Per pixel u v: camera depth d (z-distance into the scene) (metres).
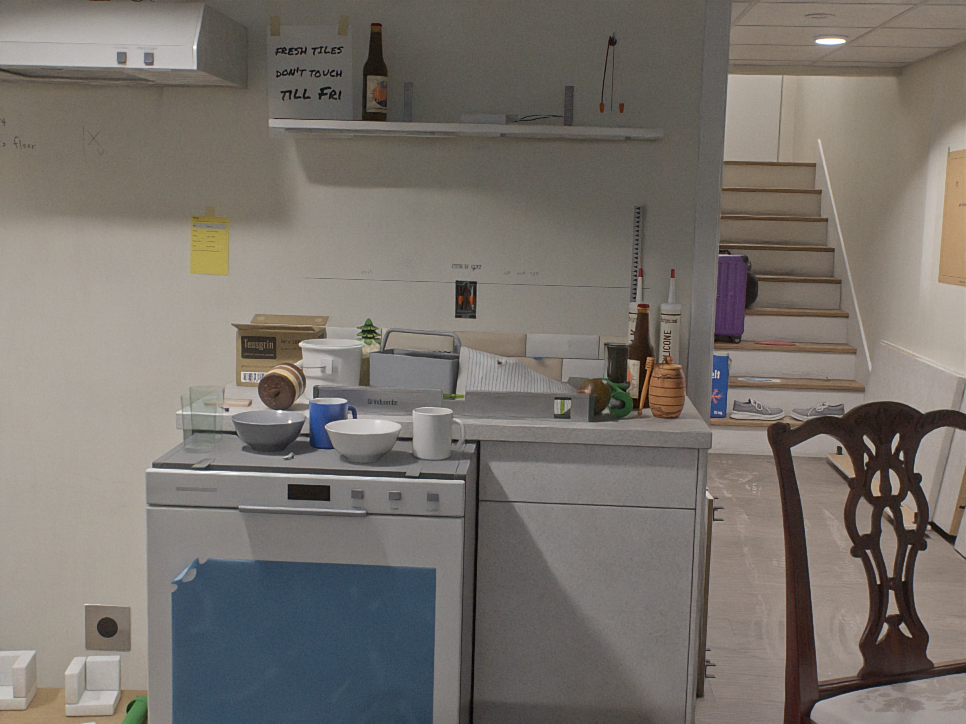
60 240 3.239
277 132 3.170
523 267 3.177
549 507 2.608
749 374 7.442
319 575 2.316
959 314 5.584
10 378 3.295
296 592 2.324
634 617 2.628
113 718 3.151
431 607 2.312
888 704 2.246
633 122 3.115
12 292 3.264
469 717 2.701
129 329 3.259
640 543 2.607
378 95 3.013
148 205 3.214
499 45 3.110
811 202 8.514
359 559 2.308
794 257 8.076
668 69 3.093
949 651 3.932
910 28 5.240
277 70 3.149
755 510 5.697
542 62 3.109
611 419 2.665
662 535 2.602
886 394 6.323
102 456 3.308
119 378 3.277
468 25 3.108
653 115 3.110
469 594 2.545
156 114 3.182
